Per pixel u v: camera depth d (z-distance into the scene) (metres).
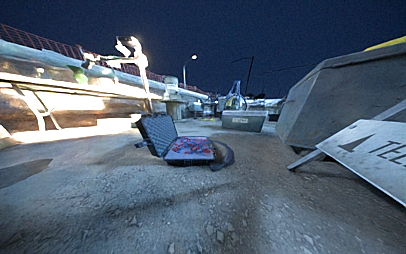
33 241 0.170
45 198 0.253
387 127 0.186
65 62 1.489
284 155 0.506
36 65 1.193
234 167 0.396
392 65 0.275
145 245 0.165
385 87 0.291
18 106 1.096
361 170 0.174
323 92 0.372
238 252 0.158
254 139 0.792
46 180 0.318
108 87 1.069
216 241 0.171
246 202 0.244
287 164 0.420
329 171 0.373
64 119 1.299
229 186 0.296
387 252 0.158
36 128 1.103
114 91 1.075
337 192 0.275
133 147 0.609
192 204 0.238
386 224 0.198
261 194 0.268
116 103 1.856
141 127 0.328
